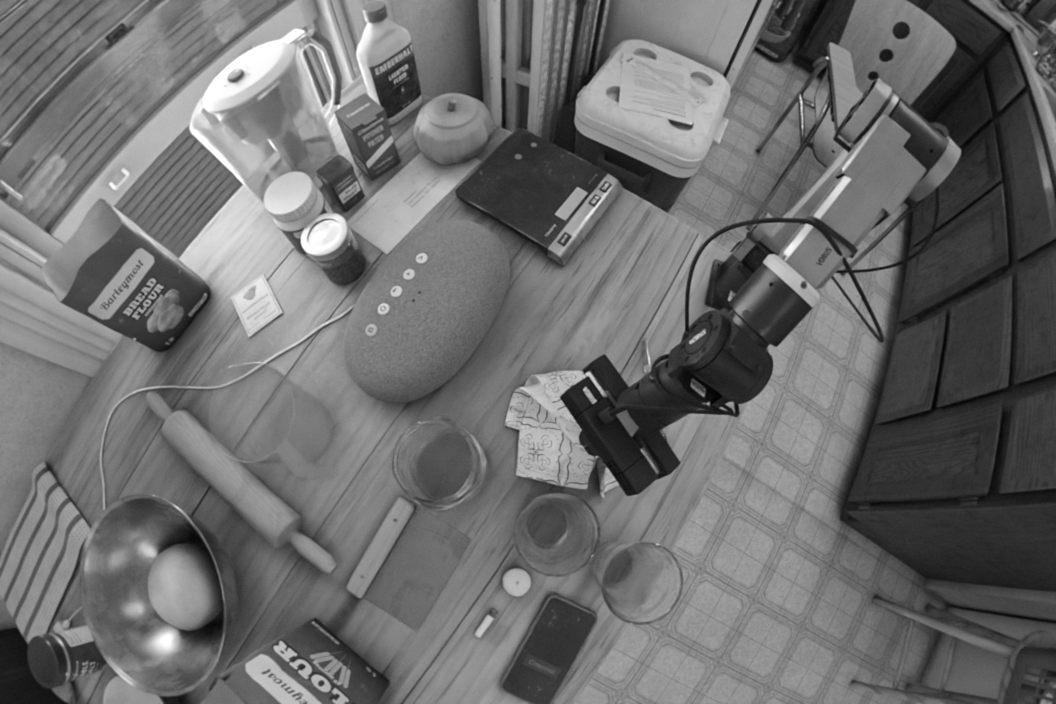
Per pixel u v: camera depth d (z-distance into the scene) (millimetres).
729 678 1120
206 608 473
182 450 533
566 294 664
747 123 1807
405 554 548
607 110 1099
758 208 1648
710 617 1188
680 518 564
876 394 1405
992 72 1122
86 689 448
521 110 1390
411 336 571
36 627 465
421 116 675
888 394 1241
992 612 939
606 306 658
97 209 461
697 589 1217
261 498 522
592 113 1119
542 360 632
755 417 1384
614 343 640
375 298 590
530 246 689
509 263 642
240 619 512
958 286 1073
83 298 439
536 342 640
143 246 490
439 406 612
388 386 562
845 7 1503
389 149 698
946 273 1171
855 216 278
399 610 525
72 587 503
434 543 554
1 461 523
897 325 1486
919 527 939
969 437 803
